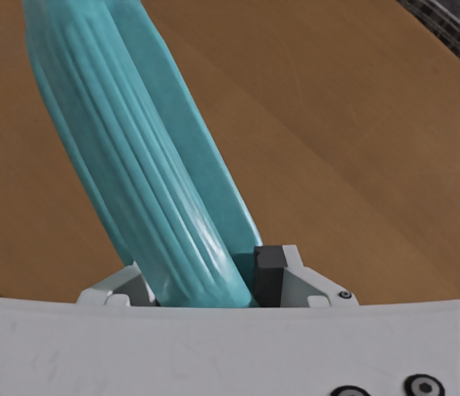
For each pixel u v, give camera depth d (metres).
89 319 0.080
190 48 0.336
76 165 0.132
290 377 0.068
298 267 0.120
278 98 0.337
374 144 0.339
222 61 0.337
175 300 0.102
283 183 0.328
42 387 0.061
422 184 0.338
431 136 0.345
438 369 0.068
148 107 0.100
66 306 0.084
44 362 0.067
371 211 0.332
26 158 0.314
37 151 0.315
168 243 0.099
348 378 0.067
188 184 0.102
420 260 0.330
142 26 0.131
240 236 0.138
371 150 0.338
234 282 0.106
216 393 0.064
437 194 0.338
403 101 0.346
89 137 0.097
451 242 0.334
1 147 0.313
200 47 0.337
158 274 0.101
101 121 0.096
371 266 0.326
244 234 0.139
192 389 0.065
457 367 0.068
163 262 0.100
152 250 0.100
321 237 0.326
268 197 0.326
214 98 0.332
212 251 0.102
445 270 0.331
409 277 0.328
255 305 0.114
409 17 0.359
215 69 0.335
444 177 0.341
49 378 0.064
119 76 0.097
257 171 0.328
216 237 0.104
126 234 0.101
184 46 0.336
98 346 0.073
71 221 0.311
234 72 0.336
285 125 0.334
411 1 0.685
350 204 0.331
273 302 0.126
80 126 0.097
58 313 0.081
